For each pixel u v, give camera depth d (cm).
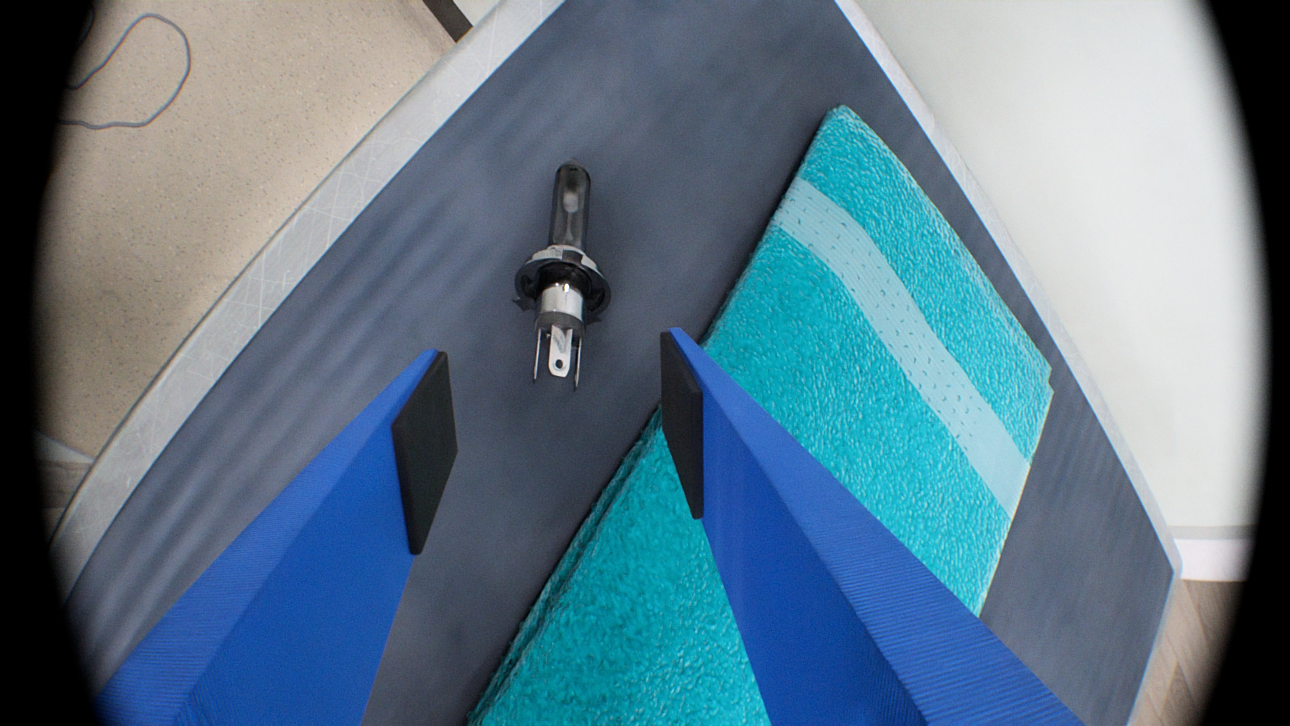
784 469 6.0
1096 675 34.2
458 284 24.7
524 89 26.7
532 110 26.7
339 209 24.0
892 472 27.8
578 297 23.0
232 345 22.1
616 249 27.2
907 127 33.8
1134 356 44.8
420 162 24.8
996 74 40.6
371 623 6.8
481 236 25.3
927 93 46.0
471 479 24.0
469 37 26.7
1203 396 41.1
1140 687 36.4
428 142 25.0
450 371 24.2
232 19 96.1
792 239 27.9
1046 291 48.5
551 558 24.6
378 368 23.4
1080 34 34.2
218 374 21.8
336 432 22.6
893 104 33.7
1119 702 34.8
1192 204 34.1
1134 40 31.6
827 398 26.8
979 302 30.8
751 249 29.4
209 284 90.7
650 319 27.3
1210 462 43.5
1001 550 29.4
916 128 34.0
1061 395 35.6
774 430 6.9
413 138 25.3
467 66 26.5
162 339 87.3
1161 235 37.3
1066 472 35.0
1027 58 38.0
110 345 84.2
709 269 28.6
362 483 6.9
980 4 38.3
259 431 21.6
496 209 25.6
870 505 27.2
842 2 34.1
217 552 20.6
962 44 41.2
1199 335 38.7
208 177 92.3
